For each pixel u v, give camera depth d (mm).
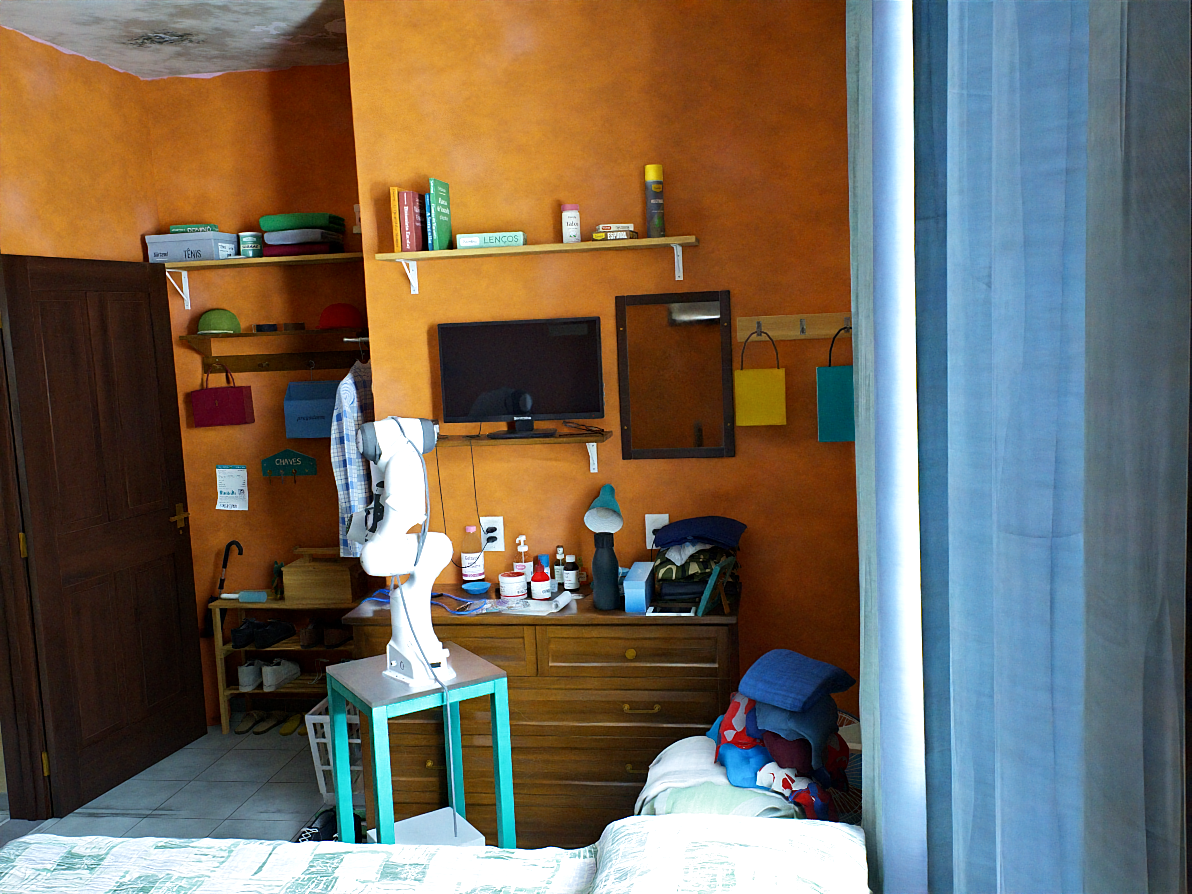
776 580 3653
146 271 4565
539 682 3372
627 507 3705
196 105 4861
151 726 4572
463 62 3610
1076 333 833
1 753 4216
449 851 2231
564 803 3407
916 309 1267
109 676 4354
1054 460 856
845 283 3500
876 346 1930
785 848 1927
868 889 2104
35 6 3811
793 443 3588
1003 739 929
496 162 3633
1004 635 915
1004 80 860
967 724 1164
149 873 2239
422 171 3677
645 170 3484
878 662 1994
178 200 4929
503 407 3621
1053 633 873
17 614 4041
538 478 3743
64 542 4132
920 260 1260
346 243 4828
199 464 5072
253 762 4575
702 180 3532
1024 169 848
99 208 4532
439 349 3633
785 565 3642
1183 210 579
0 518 3991
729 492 3642
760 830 1998
